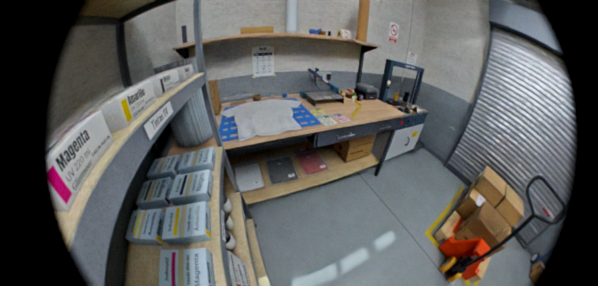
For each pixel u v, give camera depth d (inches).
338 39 47.91
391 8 56.02
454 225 39.80
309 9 46.54
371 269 36.72
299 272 36.65
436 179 69.88
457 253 28.94
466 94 59.16
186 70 15.30
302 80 62.74
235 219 31.30
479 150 54.86
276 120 41.02
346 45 60.91
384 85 62.88
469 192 44.68
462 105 63.41
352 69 69.09
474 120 56.27
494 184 32.50
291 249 43.13
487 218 28.69
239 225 30.18
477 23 35.36
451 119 72.66
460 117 66.29
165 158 21.76
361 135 49.87
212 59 43.46
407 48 74.27
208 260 10.80
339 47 60.34
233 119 41.40
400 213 54.43
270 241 44.84
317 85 66.83
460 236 32.14
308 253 42.28
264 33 37.40
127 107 4.96
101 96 7.52
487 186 35.27
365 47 61.57
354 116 46.76
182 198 16.28
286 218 53.13
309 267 38.22
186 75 15.38
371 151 79.43
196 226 13.19
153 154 22.35
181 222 13.00
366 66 71.11
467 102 59.73
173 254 9.46
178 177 18.71
